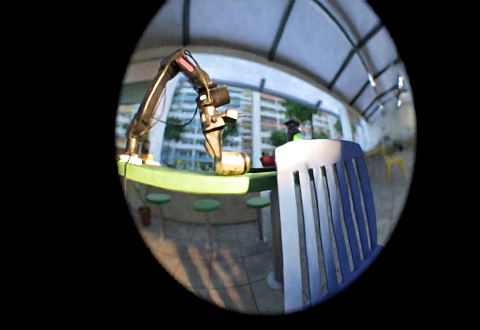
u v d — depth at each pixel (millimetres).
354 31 1656
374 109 5443
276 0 1391
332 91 3810
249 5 1425
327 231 180
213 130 236
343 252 140
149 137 952
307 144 270
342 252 141
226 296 223
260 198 1113
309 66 2879
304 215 182
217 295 212
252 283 351
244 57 2142
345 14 1338
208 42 1845
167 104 1443
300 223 1152
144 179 114
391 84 2838
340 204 1342
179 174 164
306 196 204
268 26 1884
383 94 3710
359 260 110
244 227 1160
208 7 1209
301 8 1532
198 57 1748
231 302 191
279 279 360
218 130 252
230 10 1423
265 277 406
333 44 2241
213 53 1829
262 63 2315
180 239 592
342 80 3360
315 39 2176
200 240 710
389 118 5336
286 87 3445
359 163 264
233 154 282
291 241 143
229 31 1804
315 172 244
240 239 881
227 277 371
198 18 1310
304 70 2987
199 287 218
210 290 229
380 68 2381
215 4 1213
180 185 156
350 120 4153
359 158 270
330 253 144
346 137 3812
